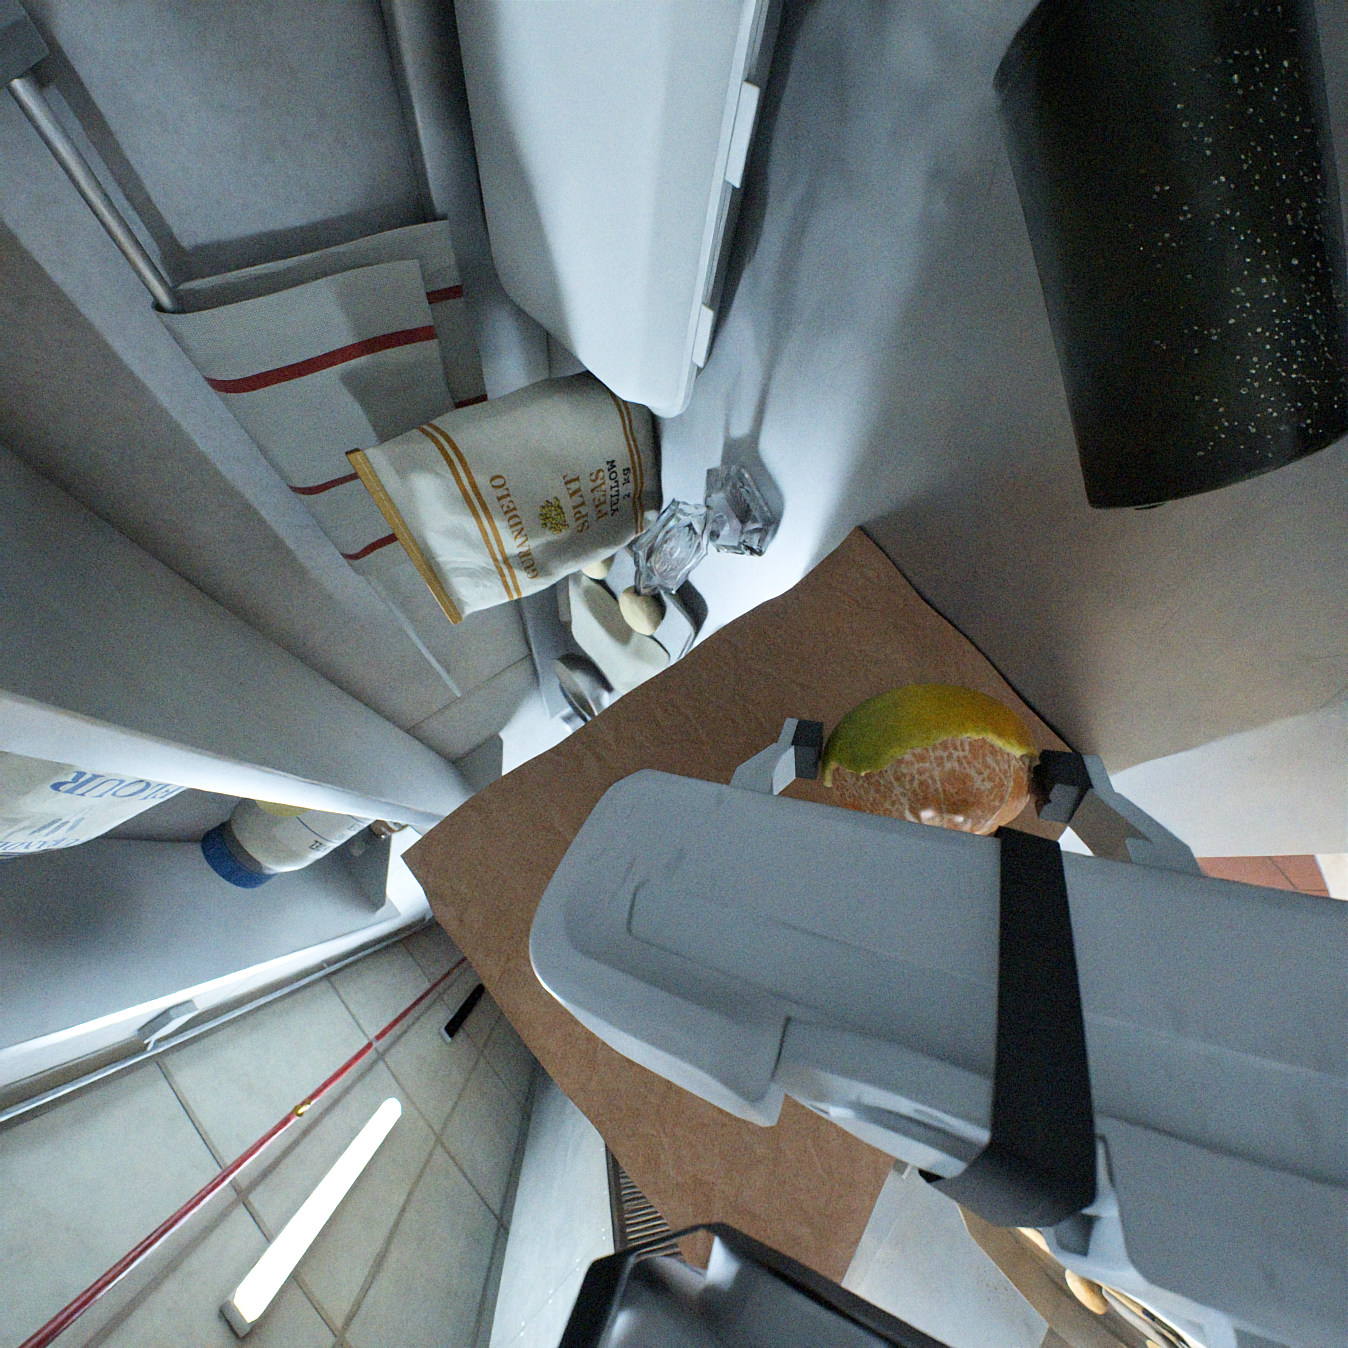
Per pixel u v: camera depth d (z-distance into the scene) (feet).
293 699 1.556
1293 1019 0.218
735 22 0.547
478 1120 9.352
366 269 0.945
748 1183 0.531
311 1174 5.364
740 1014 0.266
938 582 0.972
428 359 1.186
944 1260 5.331
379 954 10.595
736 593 1.564
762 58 0.617
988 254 0.611
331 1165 5.700
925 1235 5.720
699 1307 0.196
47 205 0.690
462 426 1.072
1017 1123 0.186
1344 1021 0.211
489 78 0.760
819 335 0.855
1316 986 0.226
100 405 0.938
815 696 0.834
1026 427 0.698
